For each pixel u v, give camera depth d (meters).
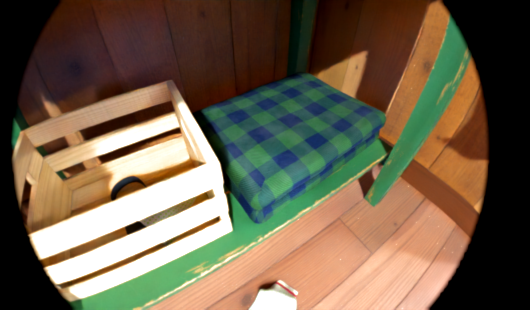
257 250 0.570
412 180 0.690
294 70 0.737
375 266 0.521
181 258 0.371
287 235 0.598
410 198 0.666
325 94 0.576
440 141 0.563
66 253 0.348
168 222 0.294
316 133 0.462
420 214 0.620
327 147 0.435
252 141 0.439
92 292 0.310
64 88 0.483
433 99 0.386
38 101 0.458
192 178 0.262
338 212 0.645
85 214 0.217
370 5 0.592
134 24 0.494
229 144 0.442
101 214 0.224
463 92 0.459
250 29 0.674
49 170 0.398
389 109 0.682
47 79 0.446
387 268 0.514
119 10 0.457
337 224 0.616
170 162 0.532
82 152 0.432
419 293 0.454
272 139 0.443
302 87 0.602
